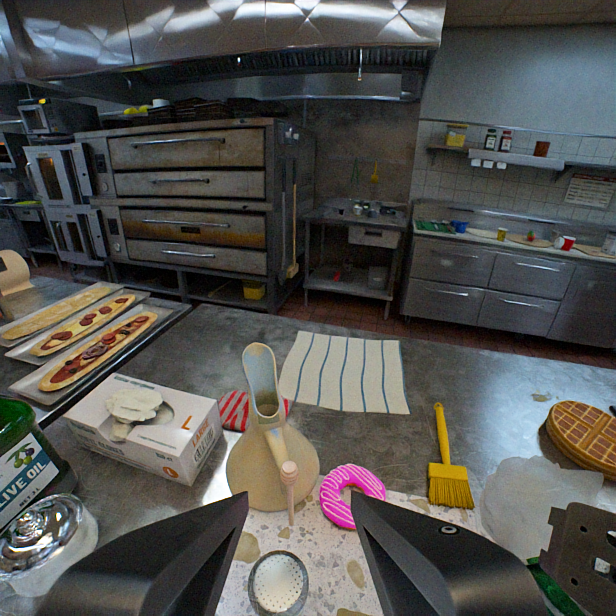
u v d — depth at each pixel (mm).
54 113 2286
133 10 1527
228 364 726
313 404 621
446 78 2363
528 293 2199
